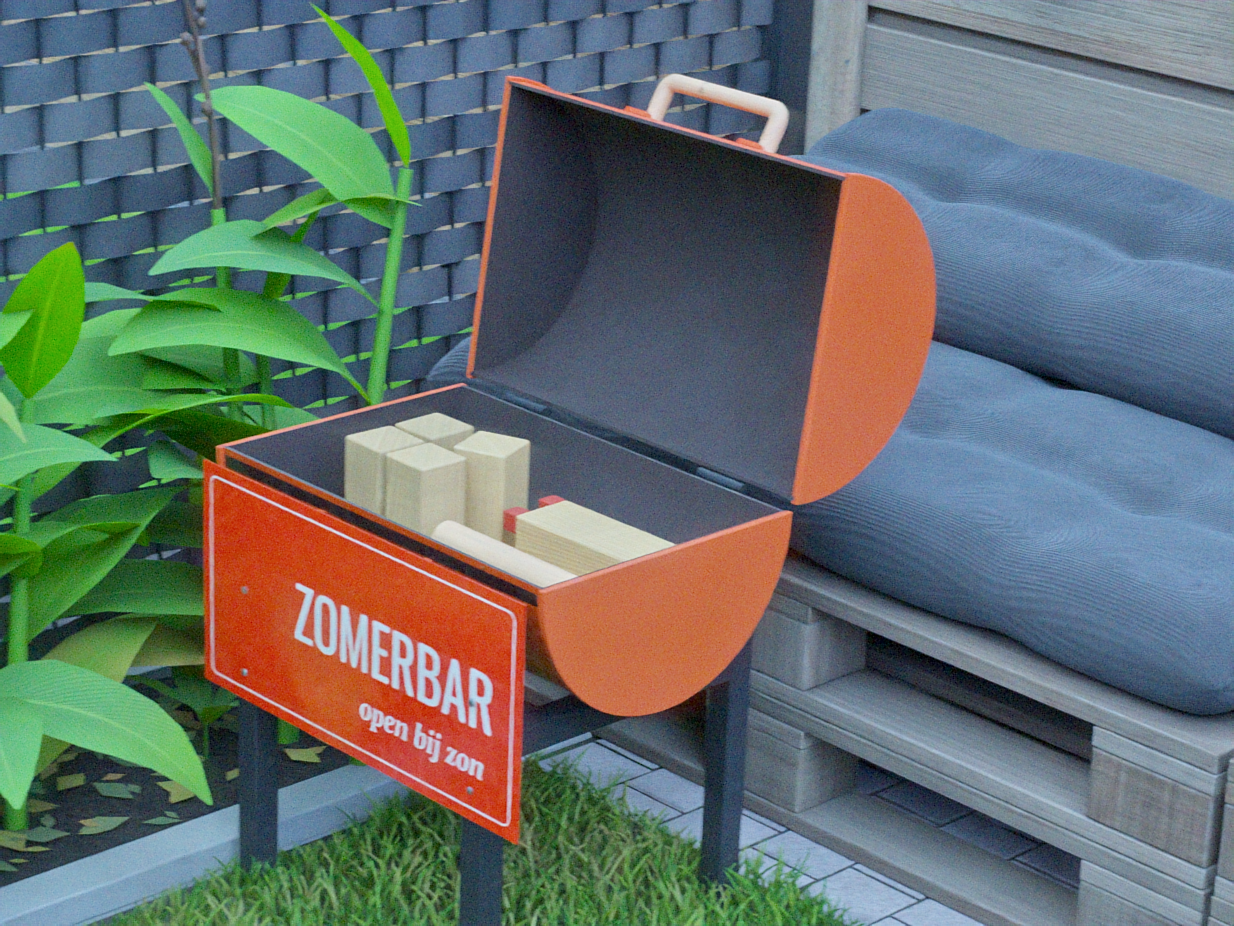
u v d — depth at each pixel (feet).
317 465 10.398
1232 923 9.567
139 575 11.123
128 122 11.284
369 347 12.425
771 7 13.499
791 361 10.329
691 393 10.470
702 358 10.557
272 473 9.922
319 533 9.677
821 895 10.377
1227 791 9.475
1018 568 10.048
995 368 11.745
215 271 11.741
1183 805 9.615
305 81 11.786
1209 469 10.869
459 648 9.279
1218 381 11.037
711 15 13.250
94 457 9.893
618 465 10.251
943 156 12.713
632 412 10.445
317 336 11.025
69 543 10.714
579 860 10.492
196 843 10.436
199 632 11.347
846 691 10.788
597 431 11.356
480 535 9.793
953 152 12.737
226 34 11.468
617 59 12.946
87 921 10.146
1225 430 11.129
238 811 10.673
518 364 10.868
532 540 9.933
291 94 10.943
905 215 9.719
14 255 11.098
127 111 11.268
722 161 10.295
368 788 10.889
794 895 10.310
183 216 11.557
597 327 10.892
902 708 10.671
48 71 10.944
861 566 10.480
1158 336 11.219
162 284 11.568
